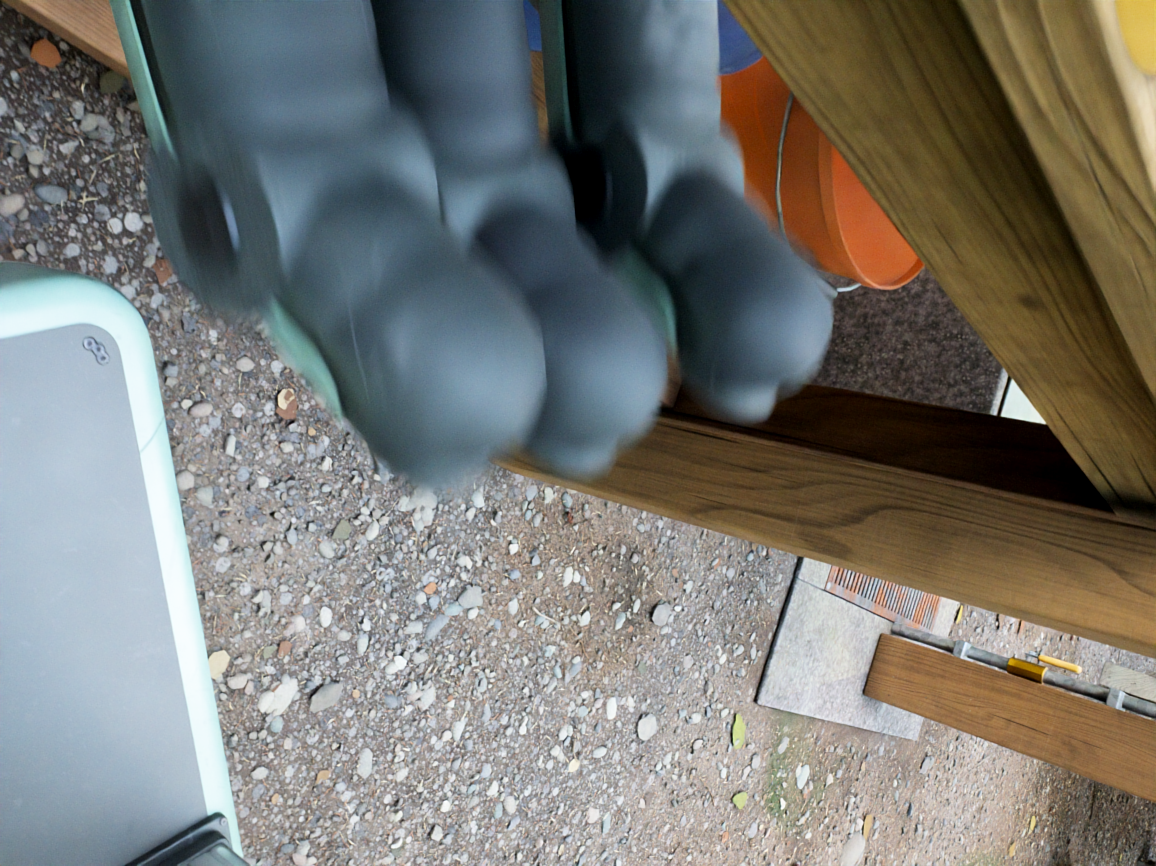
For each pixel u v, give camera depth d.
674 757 1.754
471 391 0.065
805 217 0.910
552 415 0.080
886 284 0.995
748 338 0.085
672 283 0.089
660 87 0.089
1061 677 2.097
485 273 0.069
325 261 0.066
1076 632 0.861
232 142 0.064
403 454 0.068
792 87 0.393
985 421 0.992
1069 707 2.020
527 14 0.716
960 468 0.992
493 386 0.066
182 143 0.067
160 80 0.066
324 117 0.066
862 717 2.290
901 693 2.211
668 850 1.792
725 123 0.932
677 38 0.089
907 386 1.327
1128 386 0.583
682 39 0.089
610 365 0.078
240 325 0.071
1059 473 0.939
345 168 0.069
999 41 0.294
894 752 2.511
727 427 1.156
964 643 2.197
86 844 0.692
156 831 0.729
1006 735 2.069
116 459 0.659
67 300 0.621
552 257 0.081
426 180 0.074
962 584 0.875
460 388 0.065
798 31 0.356
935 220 0.462
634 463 1.109
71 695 0.665
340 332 0.066
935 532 0.902
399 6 0.078
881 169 0.432
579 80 0.091
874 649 2.271
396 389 0.065
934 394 1.303
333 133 0.068
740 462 1.035
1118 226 0.373
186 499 0.990
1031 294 0.505
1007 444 0.973
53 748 0.662
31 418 0.616
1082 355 0.561
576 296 0.079
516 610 1.378
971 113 0.368
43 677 0.649
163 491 0.688
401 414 0.065
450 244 0.069
